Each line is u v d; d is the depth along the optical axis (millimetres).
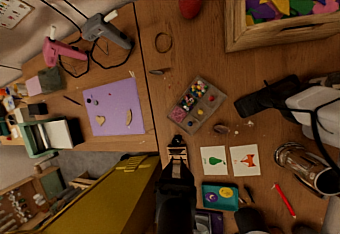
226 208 385
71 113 554
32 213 1949
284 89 198
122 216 589
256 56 290
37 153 491
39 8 329
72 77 504
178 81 366
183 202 152
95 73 460
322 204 302
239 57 302
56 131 511
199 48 328
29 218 1894
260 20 225
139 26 368
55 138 525
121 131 476
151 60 379
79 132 551
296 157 258
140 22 364
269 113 306
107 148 524
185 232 113
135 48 387
